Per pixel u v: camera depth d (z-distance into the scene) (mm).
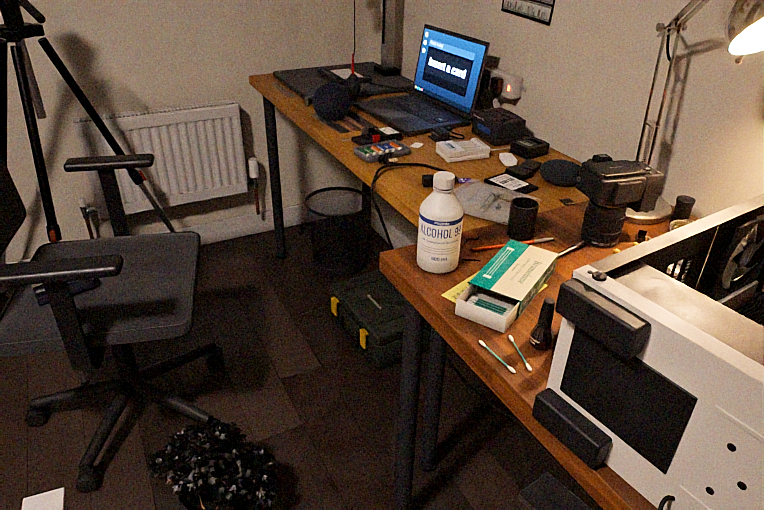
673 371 541
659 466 582
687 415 538
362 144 1473
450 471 1535
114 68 2041
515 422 1686
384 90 1894
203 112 2156
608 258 636
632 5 1219
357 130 1592
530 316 882
